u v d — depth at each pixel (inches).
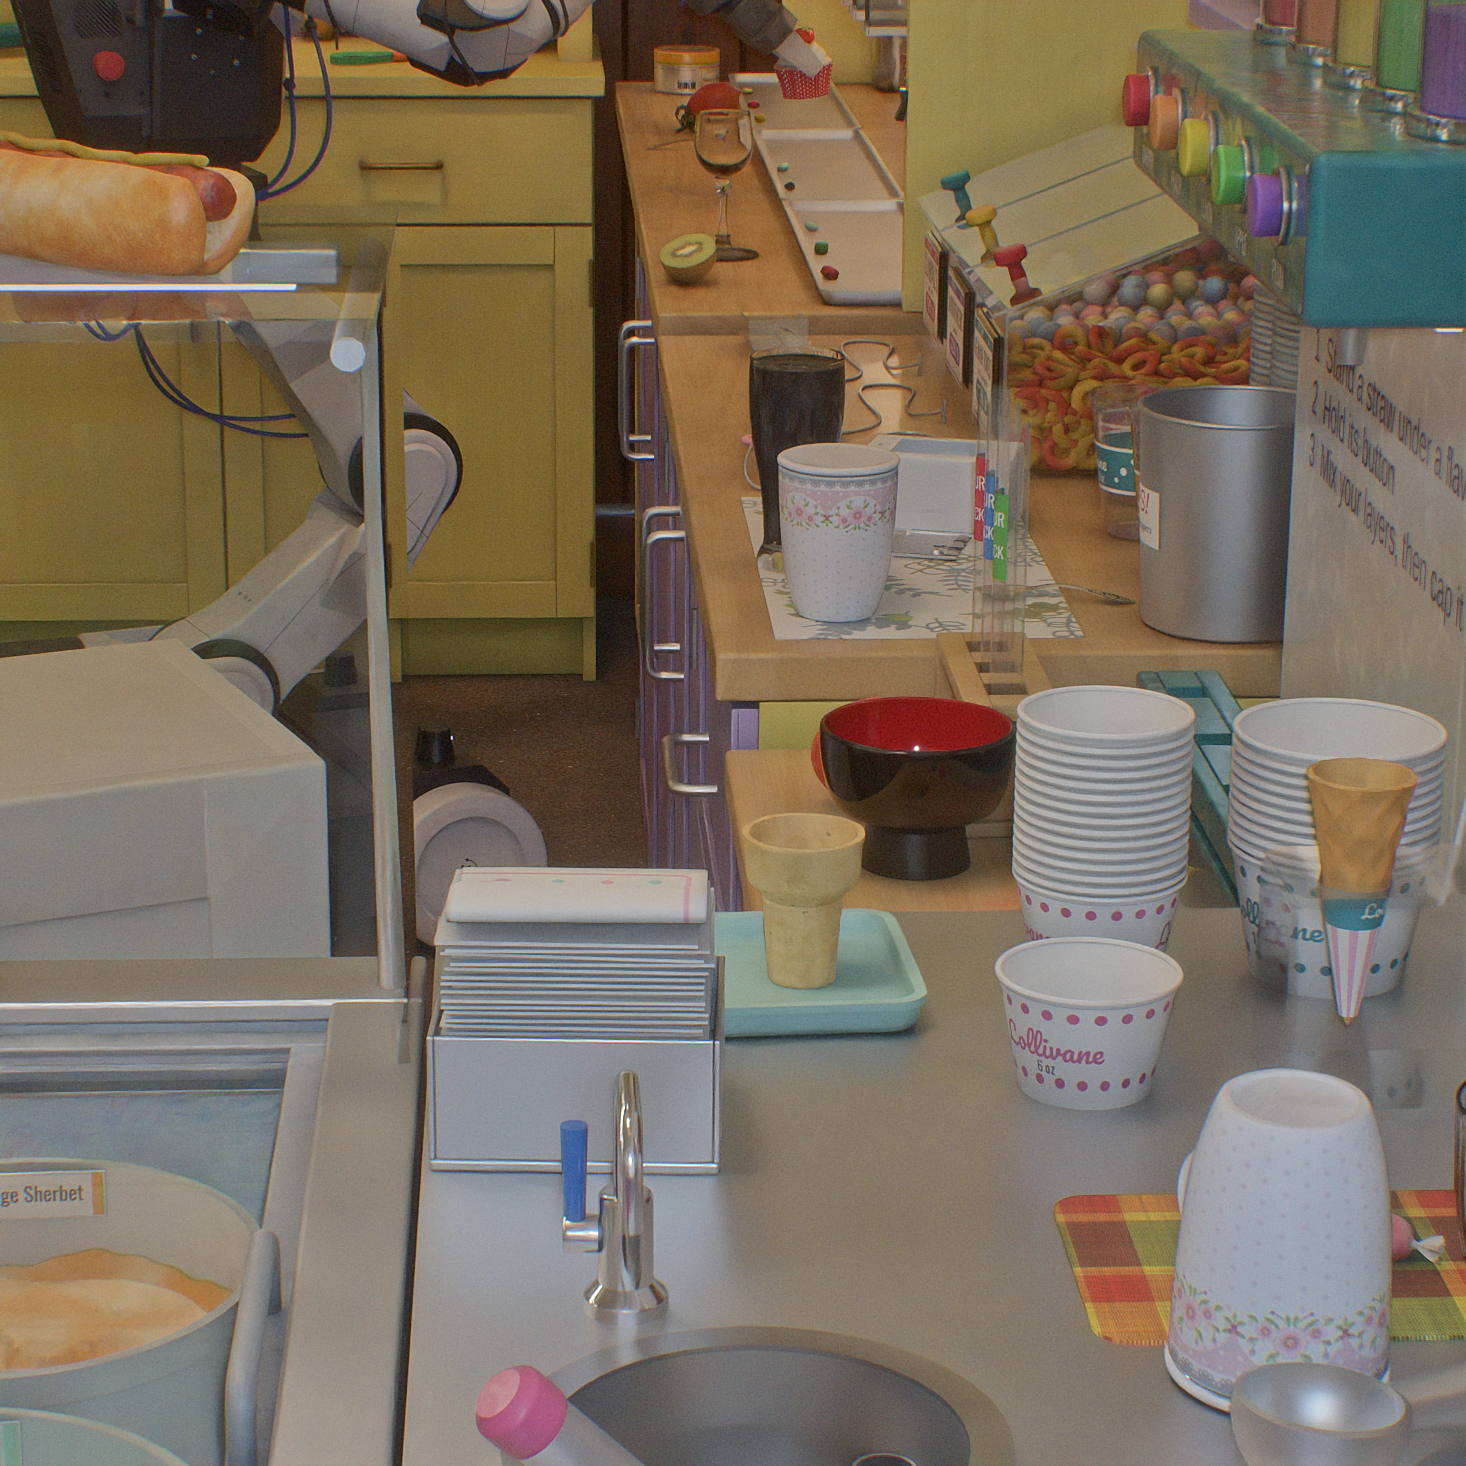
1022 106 140.64
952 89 140.31
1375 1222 53.84
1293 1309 53.62
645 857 187.28
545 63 211.37
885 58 205.57
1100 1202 61.40
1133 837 69.14
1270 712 72.14
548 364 211.41
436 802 171.31
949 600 104.55
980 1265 59.23
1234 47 89.66
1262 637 100.45
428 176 207.68
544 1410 50.66
